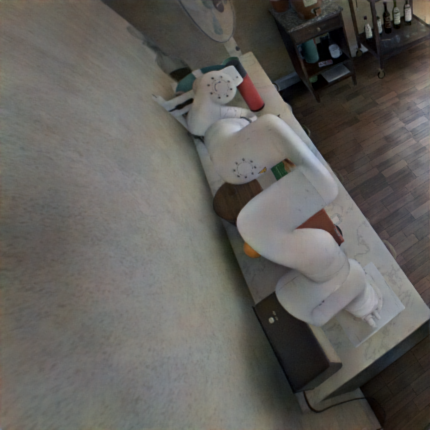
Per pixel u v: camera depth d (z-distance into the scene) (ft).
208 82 2.054
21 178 2.032
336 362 2.670
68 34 3.967
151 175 2.849
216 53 7.404
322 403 3.360
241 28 7.363
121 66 4.259
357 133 8.242
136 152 2.911
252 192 3.309
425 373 5.225
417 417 4.861
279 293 1.877
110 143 2.726
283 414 2.526
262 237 1.502
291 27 6.847
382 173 7.519
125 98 3.584
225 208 3.204
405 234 6.637
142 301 1.915
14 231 1.806
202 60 7.324
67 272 1.778
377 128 8.322
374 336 3.019
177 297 2.148
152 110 3.933
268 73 8.682
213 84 2.076
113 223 2.125
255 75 5.274
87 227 1.996
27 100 2.579
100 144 2.630
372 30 9.600
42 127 2.426
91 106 2.986
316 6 6.796
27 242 1.793
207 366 2.044
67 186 2.133
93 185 2.252
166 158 3.362
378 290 3.170
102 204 2.178
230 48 6.586
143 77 4.572
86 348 1.646
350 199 3.870
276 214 1.547
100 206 2.157
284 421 2.493
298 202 1.597
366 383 5.151
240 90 4.366
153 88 4.567
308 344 2.519
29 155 2.180
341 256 1.960
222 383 2.085
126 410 1.644
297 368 2.416
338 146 8.014
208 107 2.090
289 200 1.577
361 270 2.355
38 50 3.254
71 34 4.022
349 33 9.406
